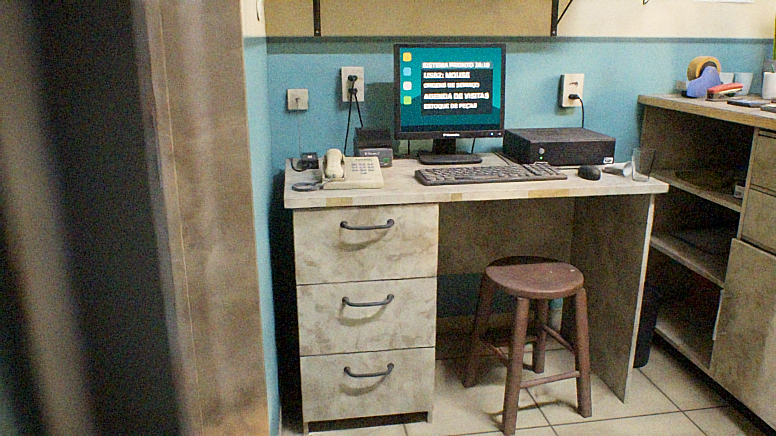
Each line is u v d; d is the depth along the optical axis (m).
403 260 1.690
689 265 2.096
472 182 1.735
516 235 2.265
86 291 0.200
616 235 1.975
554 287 1.750
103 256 0.197
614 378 2.023
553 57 2.200
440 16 2.101
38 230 0.175
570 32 2.184
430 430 1.846
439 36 2.120
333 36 2.067
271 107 2.104
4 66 0.157
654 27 2.224
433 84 1.975
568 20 2.170
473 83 1.994
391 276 1.698
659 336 2.345
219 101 1.096
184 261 1.165
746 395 1.784
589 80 2.245
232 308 1.212
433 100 1.986
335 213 1.623
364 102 2.146
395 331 1.749
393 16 2.078
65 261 0.194
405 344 1.765
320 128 2.149
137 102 0.186
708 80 2.124
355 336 1.734
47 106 0.182
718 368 1.906
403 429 1.851
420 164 2.006
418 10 2.084
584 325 1.835
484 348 2.037
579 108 2.270
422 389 1.817
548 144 1.933
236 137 1.119
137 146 0.189
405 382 1.802
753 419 1.850
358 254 1.665
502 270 1.879
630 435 1.813
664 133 2.322
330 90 2.117
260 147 1.473
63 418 0.186
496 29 2.142
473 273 2.398
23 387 0.184
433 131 2.006
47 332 0.178
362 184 1.682
